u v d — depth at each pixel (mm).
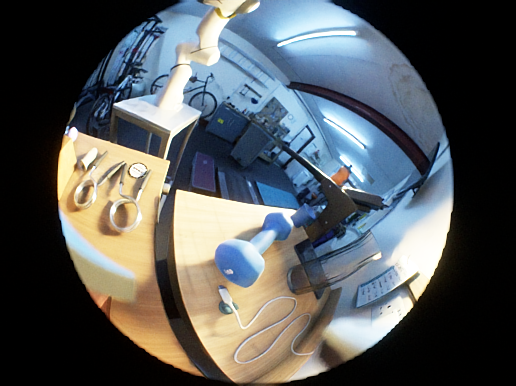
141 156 165
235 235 205
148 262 84
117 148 114
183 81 310
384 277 98
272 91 2369
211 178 1272
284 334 77
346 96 1093
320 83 1364
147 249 95
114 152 105
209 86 1839
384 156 1189
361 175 3172
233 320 81
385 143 963
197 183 1076
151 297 51
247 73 1835
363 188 3799
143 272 68
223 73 1686
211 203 218
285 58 1251
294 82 2070
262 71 1858
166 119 321
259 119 2685
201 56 229
